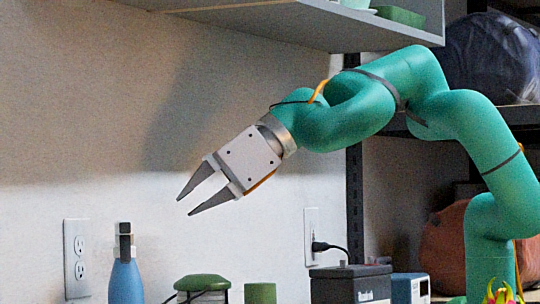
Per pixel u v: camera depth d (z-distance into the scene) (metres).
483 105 2.481
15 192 2.174
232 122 2.898
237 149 2.461
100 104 2.412
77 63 2.345
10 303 2.158
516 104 3.472
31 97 2.218
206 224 2.783
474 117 2.474
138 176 2.532
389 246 3.797
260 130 2.482
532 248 3.522
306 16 2.685
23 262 2.191
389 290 2.925
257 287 2.401
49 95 2.265
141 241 2.539
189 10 2.554
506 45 3.449
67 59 2.317
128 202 2.497
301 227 3.233
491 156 2.486
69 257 2.305
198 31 2.759
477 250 2.617
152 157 2.581
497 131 2.485
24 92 2.200
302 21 2.758
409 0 3.309
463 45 3.480
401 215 3.893
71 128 2.325
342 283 2.798
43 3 2.253
